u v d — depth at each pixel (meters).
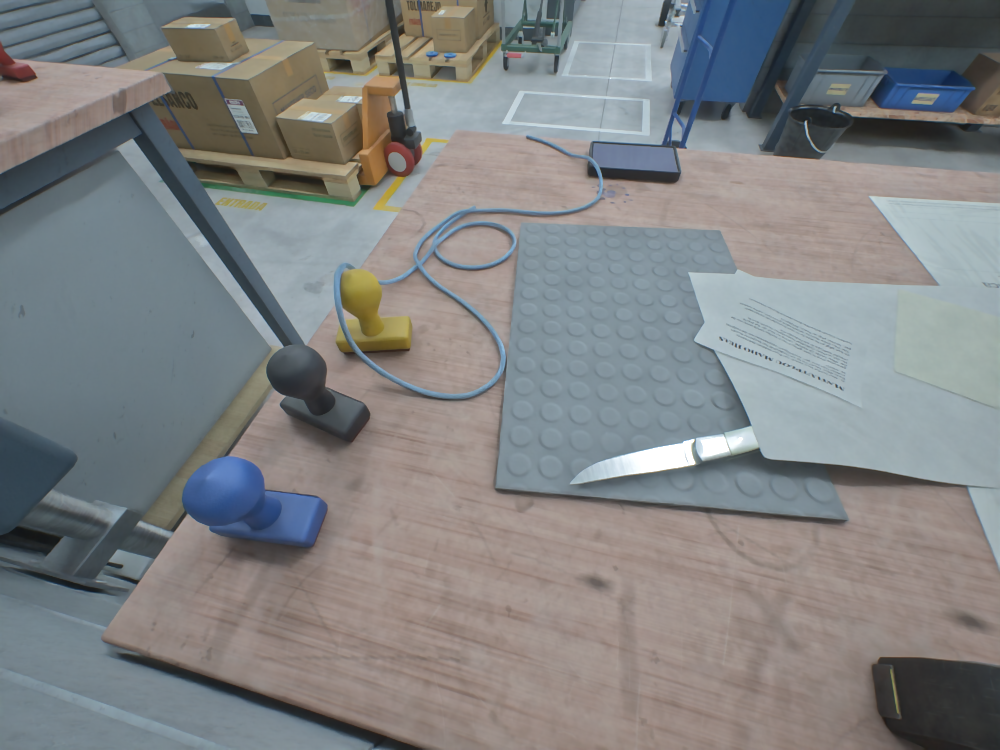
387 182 2.205
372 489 0.263
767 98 2.578
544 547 0.239
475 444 0.282
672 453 0.263
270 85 1.910
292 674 0.204
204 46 1.894
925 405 0.294
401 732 0.190
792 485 0.256
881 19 2.258
